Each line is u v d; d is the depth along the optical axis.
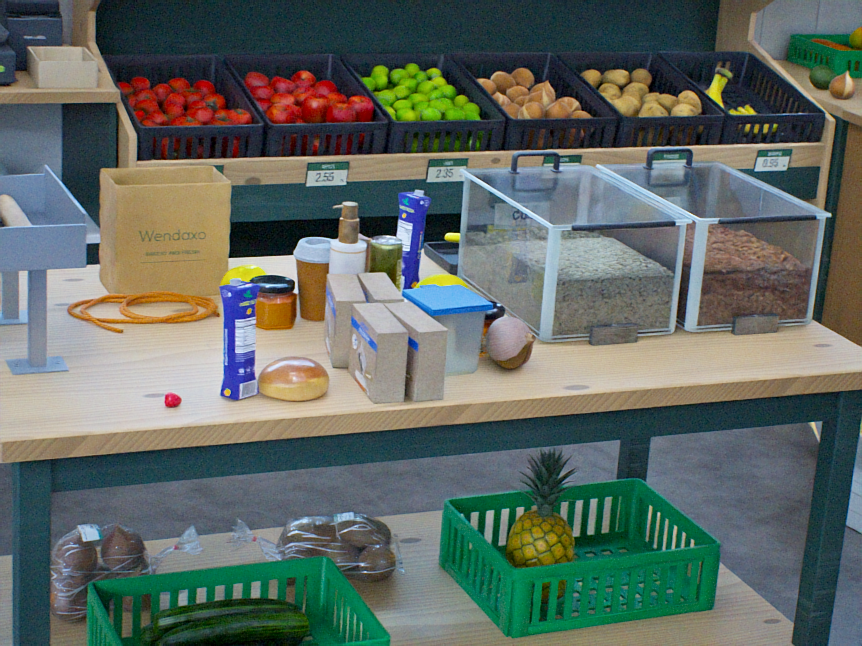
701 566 3.258
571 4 5.515
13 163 5.048
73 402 2.563
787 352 2.973
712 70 5.531
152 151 4.517
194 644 2.860
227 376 2.599
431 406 2.647
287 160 4.639
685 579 3.311
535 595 3.080
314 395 2.624
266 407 2.593
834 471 2.999
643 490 3.431
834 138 5.231
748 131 5.139
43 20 4.592
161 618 2.888
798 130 5.194
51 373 2.665
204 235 3.022
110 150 4.551
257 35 5.185
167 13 5.071
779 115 5.139
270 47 5.210
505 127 4.875
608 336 2.946
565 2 5.506
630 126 4.980
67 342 2.795
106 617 2.800
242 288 2.571
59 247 2.609
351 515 3.234
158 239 2.995
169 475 2.572
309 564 3.041
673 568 3.348
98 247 4.723
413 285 3.151
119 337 2.832
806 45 5.743
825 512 3.020
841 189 5.238
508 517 3.365
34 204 2.873
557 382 2.768
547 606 3.206
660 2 5.624
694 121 5.046
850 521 4.404
